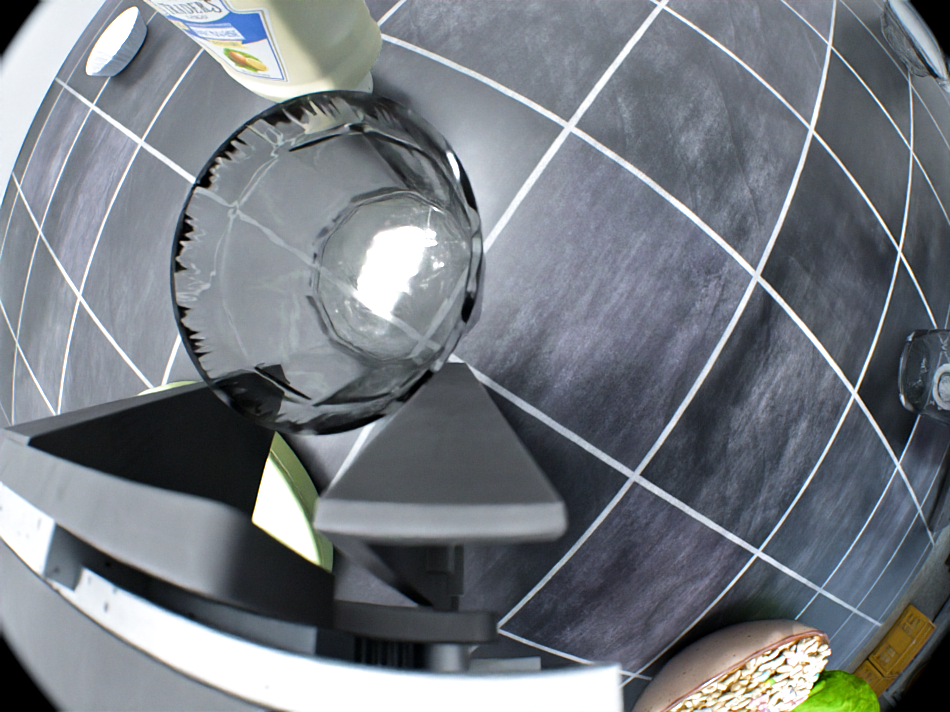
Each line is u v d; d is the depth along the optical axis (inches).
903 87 5.24
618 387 6.67
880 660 37.93
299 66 3.88
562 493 6.88
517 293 6.59
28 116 6.10
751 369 6.54
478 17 6.08
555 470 6.85
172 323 6.89
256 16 2.67
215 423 3.45
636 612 7.12
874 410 6.46
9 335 7.33
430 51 6.20
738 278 6.39
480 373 6.73
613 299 6.54
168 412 2.74
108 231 6.77
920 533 6.73
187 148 6.52
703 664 5.16
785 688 4.24
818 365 6.46
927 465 6.49
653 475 6.80
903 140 5.58
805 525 6.81
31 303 7.12
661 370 6.61
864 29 5.11
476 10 6.07
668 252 6.42
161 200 6.65
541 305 6.59
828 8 5.23
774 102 5.93
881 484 6.63
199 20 2.63
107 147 6.56
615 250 6.46
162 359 6.98
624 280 6.50
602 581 7.05
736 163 6.17
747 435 6.66
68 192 6.72
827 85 5.70
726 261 6.38
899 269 6.07
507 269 6.56
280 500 6.12
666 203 6.33
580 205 6.41
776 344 6.47
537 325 6.63
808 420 6.57
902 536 6.76
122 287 6.88
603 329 6.59
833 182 6.02
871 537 6.79
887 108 5.51
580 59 6.11
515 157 6.37
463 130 6.35
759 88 5.92
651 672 7.33
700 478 6.77
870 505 6.70
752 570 6.95
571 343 6.63
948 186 5.47
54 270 6.96
